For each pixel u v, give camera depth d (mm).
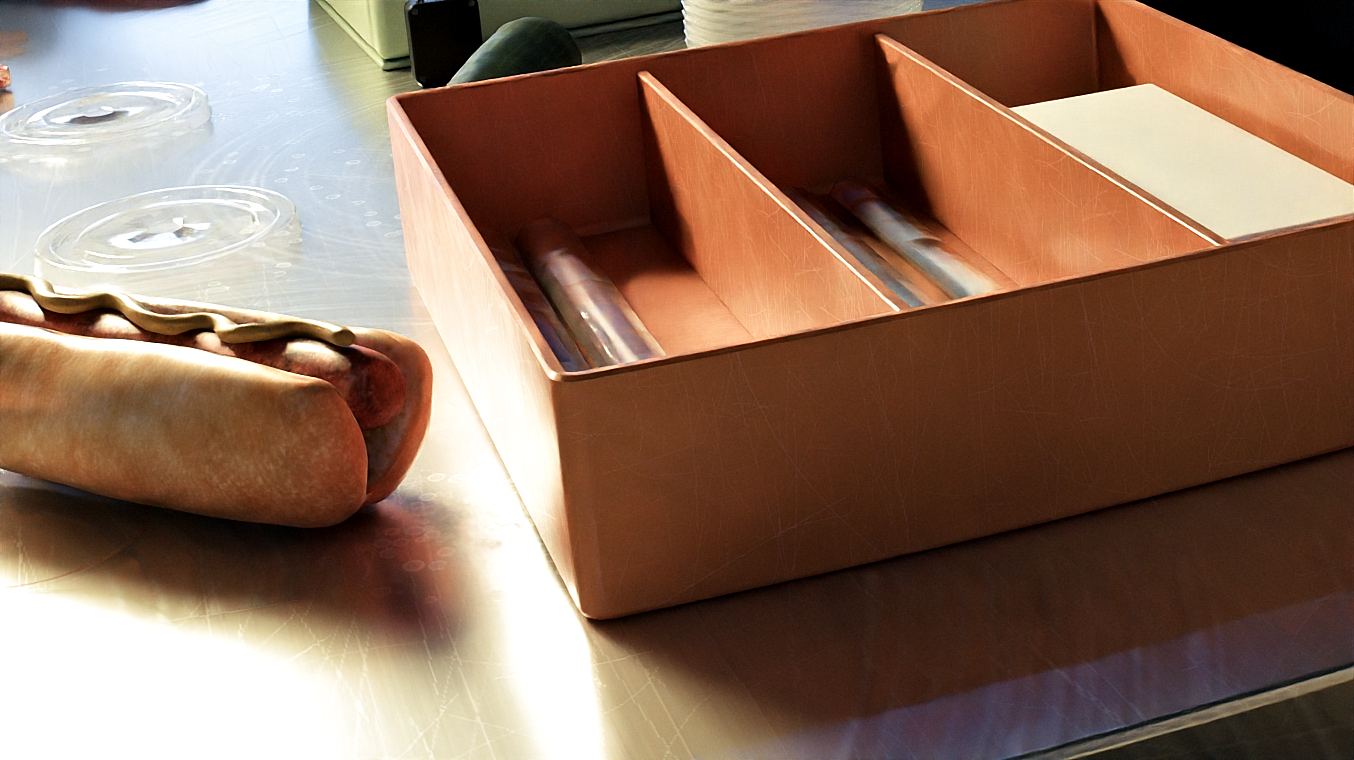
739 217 636
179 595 518
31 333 564
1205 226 596
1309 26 3407
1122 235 586
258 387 529
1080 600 483
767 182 611
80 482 555
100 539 550
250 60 1037
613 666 473
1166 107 706
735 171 633
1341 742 446
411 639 491
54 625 506
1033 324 507
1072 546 508
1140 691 443
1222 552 498
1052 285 507
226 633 498
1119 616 474
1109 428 519
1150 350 518
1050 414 513
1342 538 498
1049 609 481
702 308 668
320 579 522
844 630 480
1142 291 514
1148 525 515
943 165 711
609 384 480
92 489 556
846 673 462
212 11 1148
